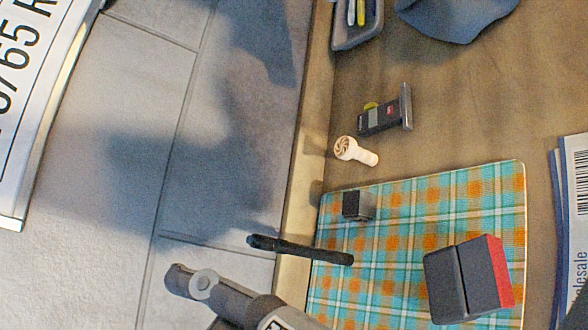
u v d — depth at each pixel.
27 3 0.320
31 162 0.307
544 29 0.294
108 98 0.376
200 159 0.429
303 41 0.557
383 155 0.435
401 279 0.357
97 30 0.376
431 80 0.403
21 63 0.313
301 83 0.539
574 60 0.264
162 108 0.411
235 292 0.139
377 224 0.406
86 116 0.359
